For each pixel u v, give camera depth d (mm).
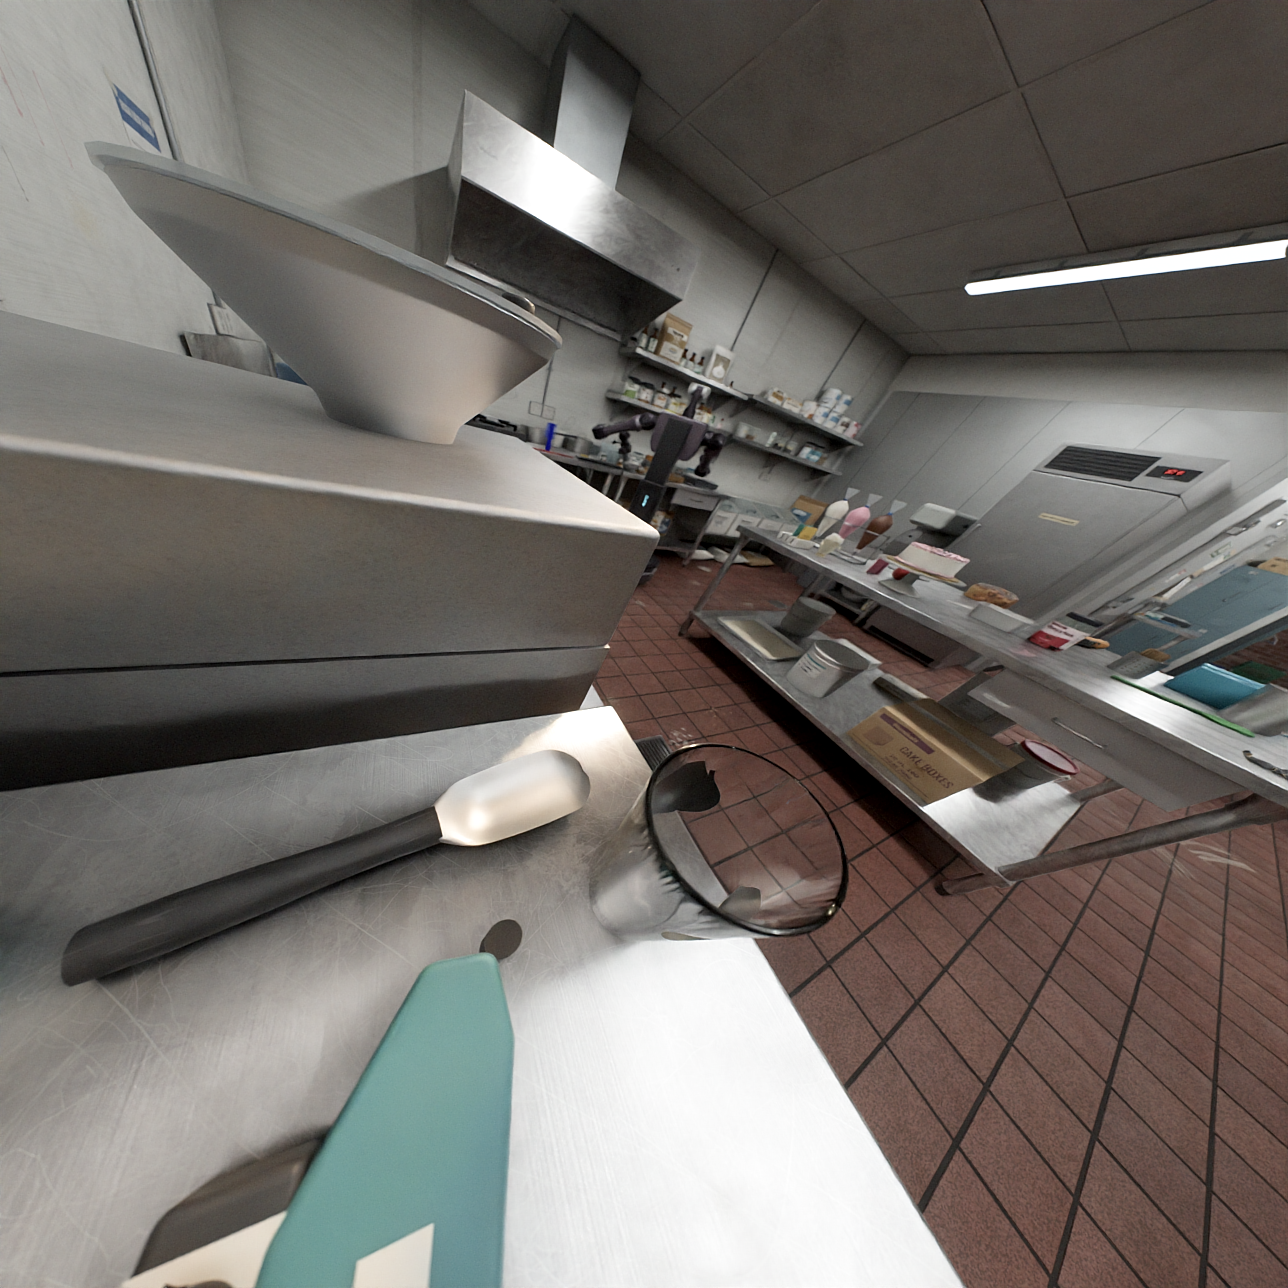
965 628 1112
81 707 205
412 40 1485
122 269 834
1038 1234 630
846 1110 174
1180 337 2132
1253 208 1348
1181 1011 1035
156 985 153
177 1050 141
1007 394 2897
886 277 2402
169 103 1022
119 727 223
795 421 3394
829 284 2682
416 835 208
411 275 210
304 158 1589
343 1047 152
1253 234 1410
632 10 1317
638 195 2035
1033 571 2347
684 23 1308
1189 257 1532
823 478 4190
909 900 1112
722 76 1450
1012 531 2424
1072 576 2321
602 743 333
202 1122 130
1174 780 792
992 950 1045
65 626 174
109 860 182
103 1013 144
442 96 1600
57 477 137
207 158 1226
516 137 1358
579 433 2713
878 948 968
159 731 236
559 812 250
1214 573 3700
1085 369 2563
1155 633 4611
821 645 1613
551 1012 176
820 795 1395
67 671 191
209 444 175
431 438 337
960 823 1171
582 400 2699
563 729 335
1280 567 3962
